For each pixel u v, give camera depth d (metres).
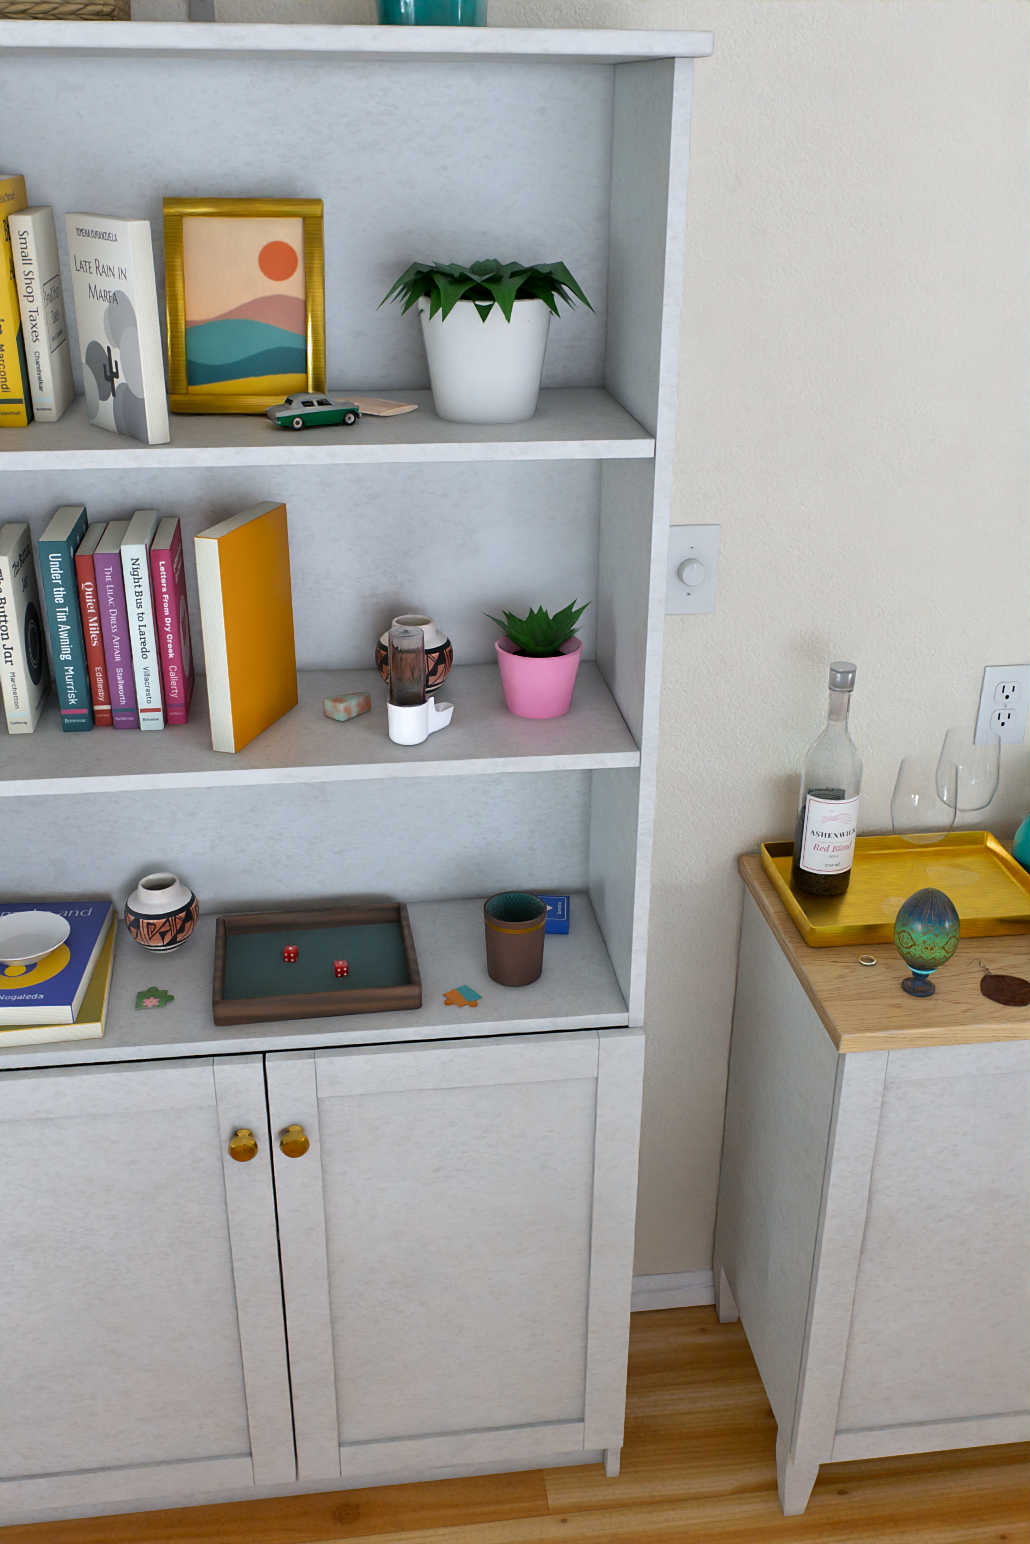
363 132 1.511
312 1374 1.828
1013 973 1.687
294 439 1.385
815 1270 1.744
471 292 1.404
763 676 1.853
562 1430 1.929
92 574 1.519
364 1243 1.759
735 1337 2.238
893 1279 1.766
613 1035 1.672
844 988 1.655
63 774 1.477
